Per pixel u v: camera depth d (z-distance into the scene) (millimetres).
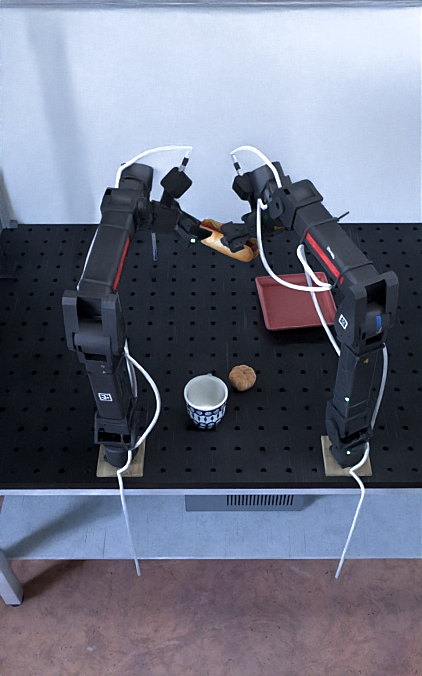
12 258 1803
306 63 1552
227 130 1681
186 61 1548
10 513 1824
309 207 1156
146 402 1483
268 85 1592
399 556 1742
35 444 1411
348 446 1312
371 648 1811
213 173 1775
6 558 1744
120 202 1169
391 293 1081
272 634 1835
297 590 1915
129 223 1147
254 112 1644
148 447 1406
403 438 1419
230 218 1887
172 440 1417
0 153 1729
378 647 1812
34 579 1939
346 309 1085
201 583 1930
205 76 1575
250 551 1751
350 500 1848
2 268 1754
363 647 1812
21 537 1778
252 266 1788
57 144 1709
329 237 1118
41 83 1587
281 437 1421
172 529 1792
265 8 1460
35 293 1713
